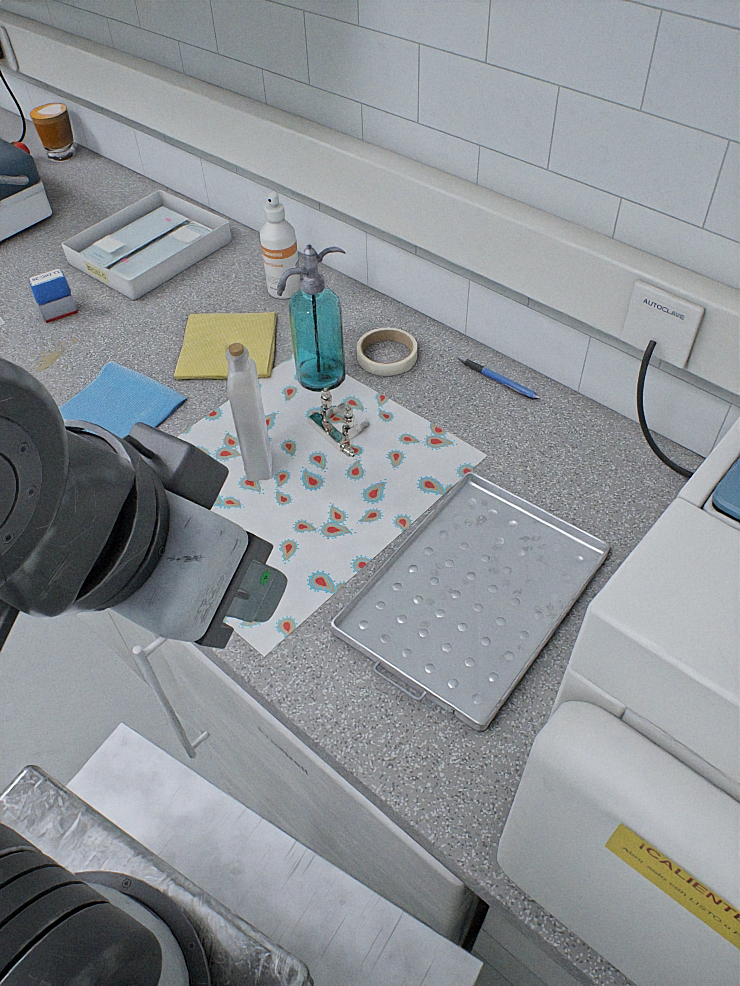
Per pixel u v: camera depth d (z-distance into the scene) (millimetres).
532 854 570
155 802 790
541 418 1084
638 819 431
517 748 784
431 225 1053
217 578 298
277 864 749
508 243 982
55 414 211
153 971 372
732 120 751
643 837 434
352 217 1217
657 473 1013
